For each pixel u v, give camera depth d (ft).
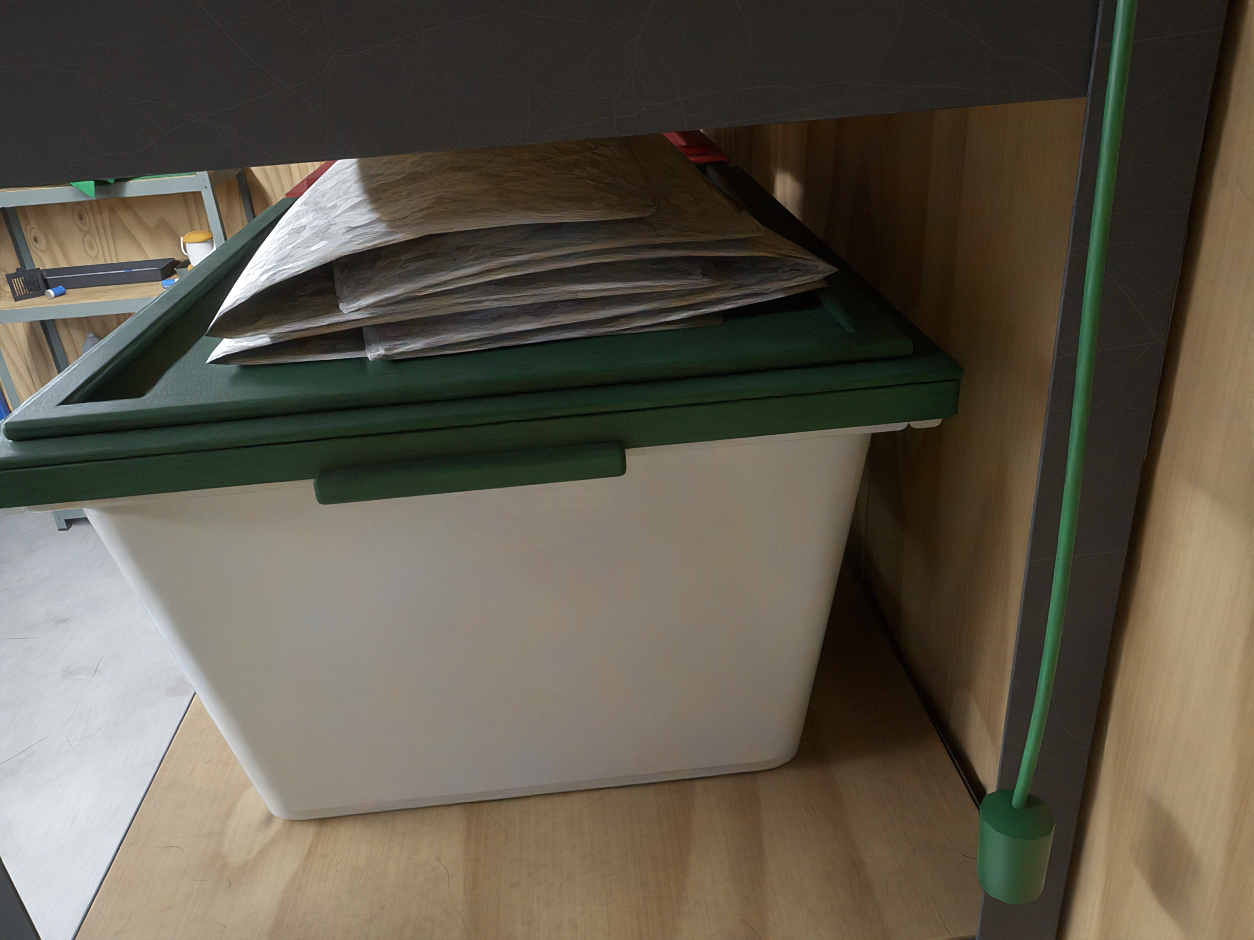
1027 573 1.135
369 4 0.832
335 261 1.618
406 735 1.612
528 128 0.886
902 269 1.866
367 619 2.248
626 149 1.813
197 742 1.929
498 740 1.637
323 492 1.226
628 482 1.373
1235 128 0.913
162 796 1.802
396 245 1.576
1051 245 1.282
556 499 1.378
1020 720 1.234
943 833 1.600
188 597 1.431
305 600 1.440
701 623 2.166
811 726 1.848
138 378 1.439
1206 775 1.055
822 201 2.396
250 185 12.387
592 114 0.884
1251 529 0.945
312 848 1.666
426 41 0.848
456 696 1.573
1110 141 0.770
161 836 1.714
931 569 1.866
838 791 1.698
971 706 1.726
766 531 1.441
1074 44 0.889
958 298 1.608
